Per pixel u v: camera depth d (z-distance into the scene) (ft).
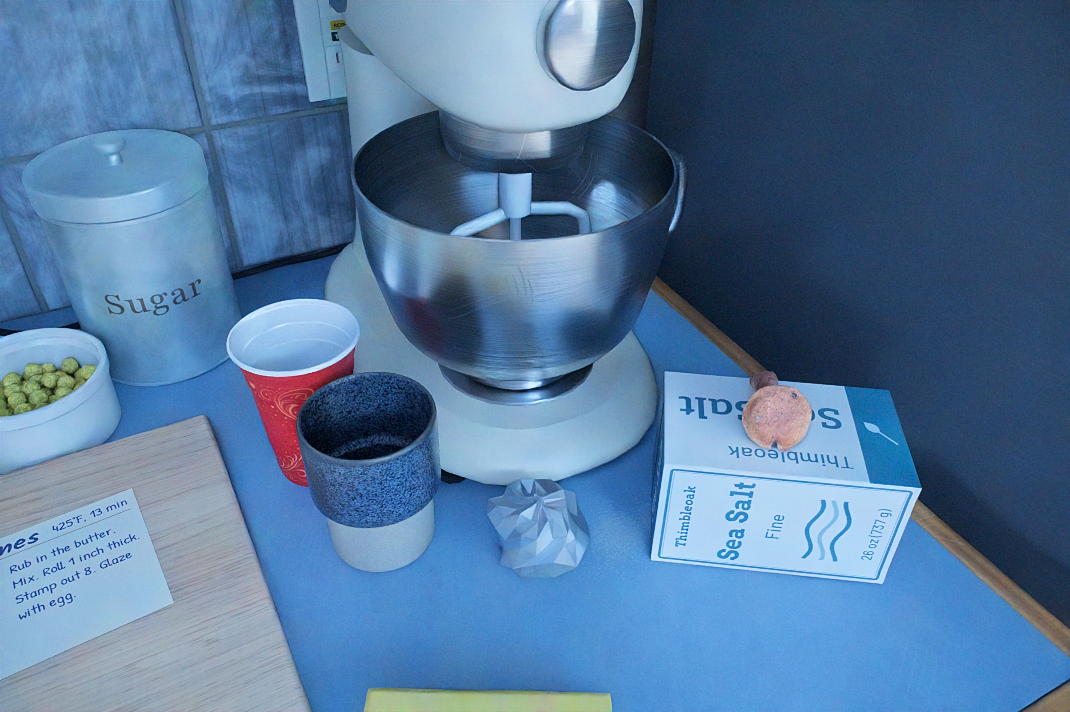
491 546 1.722
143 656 1.440
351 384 1.643
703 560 1.677
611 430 1.852
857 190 1.990
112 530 1.658
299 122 2.397
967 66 1.651
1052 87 1.514
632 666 1.508
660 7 2.480
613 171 1.993
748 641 1.553
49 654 1.438
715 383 1.719
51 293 2.333
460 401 1.894
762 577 1.670
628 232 1.545
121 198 1.809
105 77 2.107
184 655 1.443
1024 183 1.611
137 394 2.088
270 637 1.474
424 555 1.701
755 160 2.286
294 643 1.535
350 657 1.514
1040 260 1.624
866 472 1.521
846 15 1.881
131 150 2.000
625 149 1.938
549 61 1.323
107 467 1.799
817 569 1.653
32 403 1.905
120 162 1.939
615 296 1.625
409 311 1.669
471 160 1.601
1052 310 1.629
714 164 2.451
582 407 1.884
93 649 1.449
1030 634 1.574
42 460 1.844
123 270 1.906
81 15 2.011
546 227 2.137
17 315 2.324
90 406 1.873
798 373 2.365
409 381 1.631
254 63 2.253
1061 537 1.747
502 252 1.479
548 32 1.296
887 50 1.808
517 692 1.352
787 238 2.255
